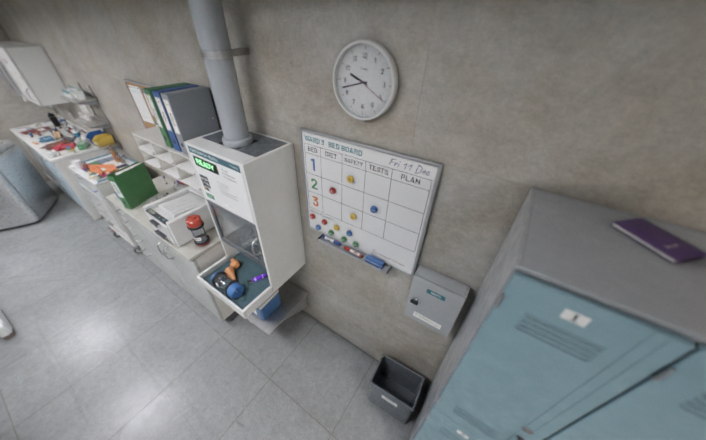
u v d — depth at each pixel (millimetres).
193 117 1567
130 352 2187
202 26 1078
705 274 585
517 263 605
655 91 636
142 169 2309
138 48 1870
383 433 1777
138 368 2089
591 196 809
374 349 2090
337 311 2128
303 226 1797
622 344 534
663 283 563
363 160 1213
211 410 1871
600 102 698
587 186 802
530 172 870
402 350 1862
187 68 1658
